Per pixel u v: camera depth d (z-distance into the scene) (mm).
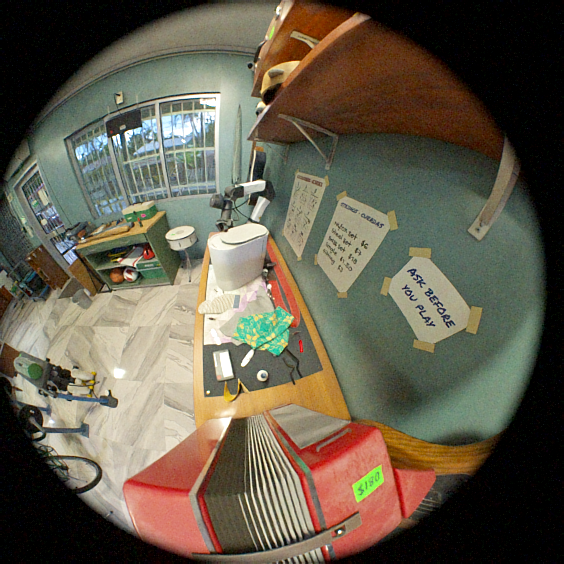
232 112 711
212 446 120
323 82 73
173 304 1375
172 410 694
